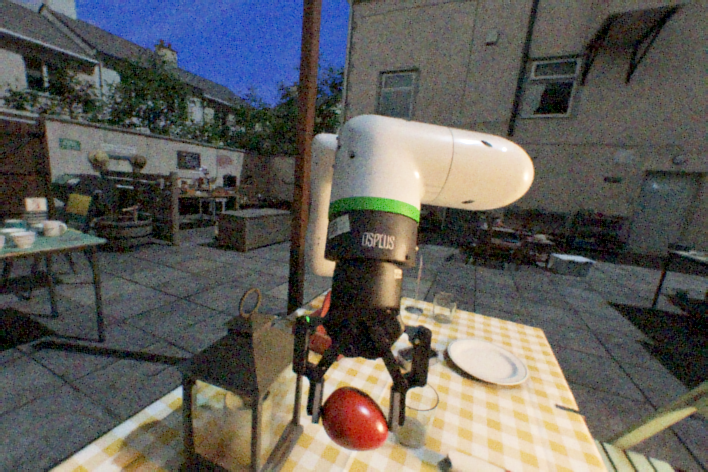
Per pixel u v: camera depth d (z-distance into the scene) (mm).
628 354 2108
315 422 260
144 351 1714
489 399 605
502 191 316
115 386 1427
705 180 5679
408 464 450
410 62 7652
